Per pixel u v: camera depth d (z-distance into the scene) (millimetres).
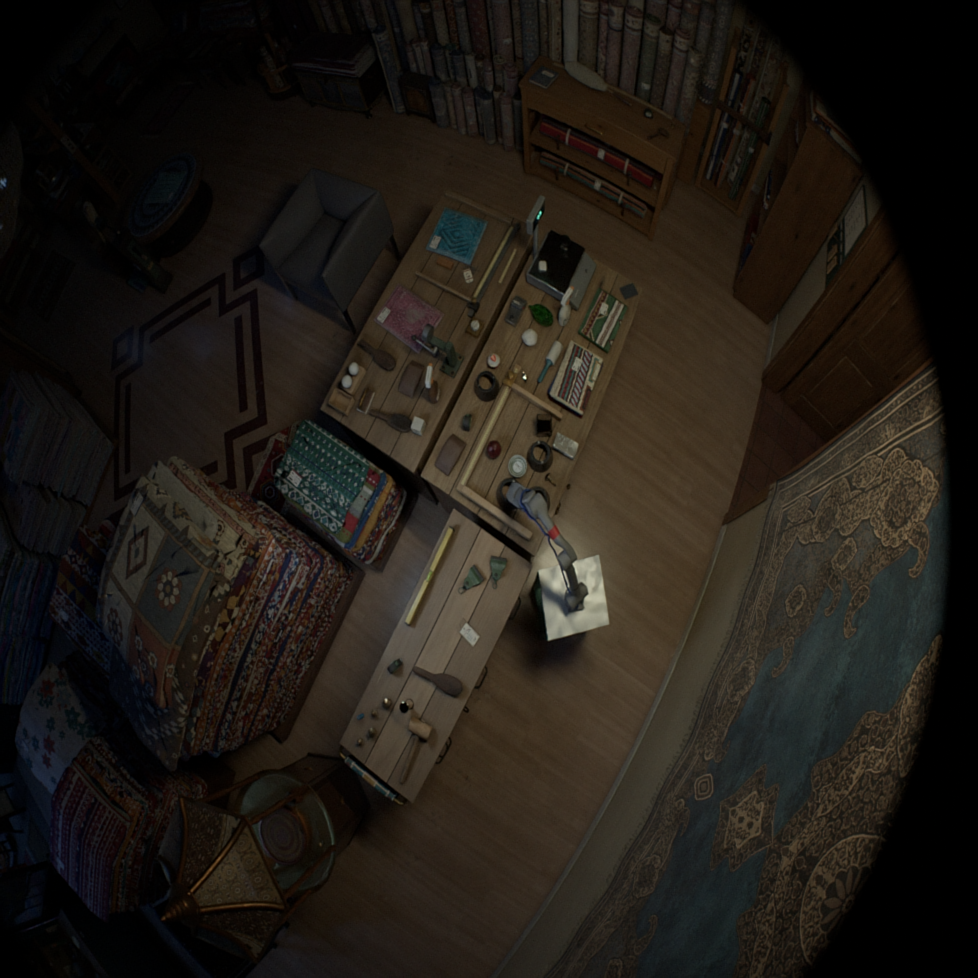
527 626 3192
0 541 3092
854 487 1242
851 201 1633
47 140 3430
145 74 4836
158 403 4071
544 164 3556
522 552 2760
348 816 2767
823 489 1518
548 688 3105
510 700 3141
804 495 1709
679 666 2787
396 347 2777
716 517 3027
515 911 2892
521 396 2568
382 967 2980
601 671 3051
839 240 1797
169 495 1926
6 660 3382
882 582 915
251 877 1710
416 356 2745
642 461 3192
